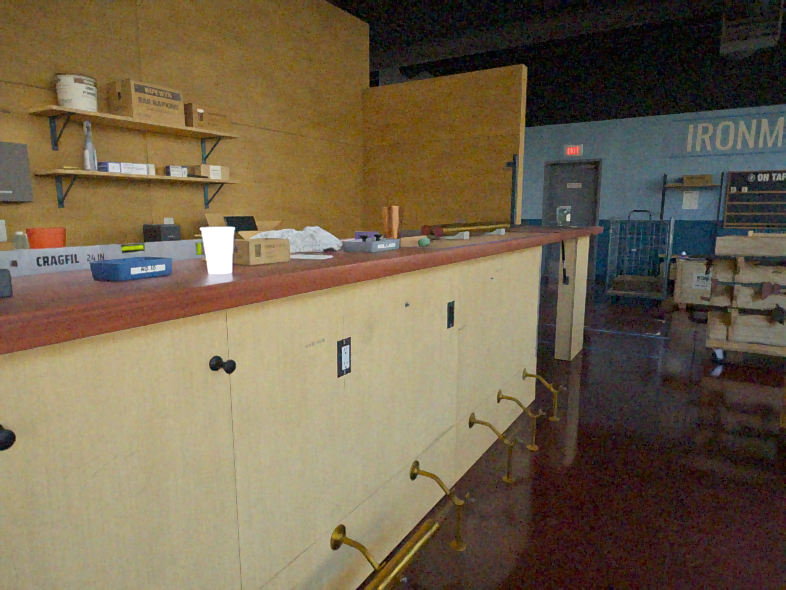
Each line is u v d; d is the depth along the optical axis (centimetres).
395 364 173.4
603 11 553.9
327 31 468.8
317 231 174.3
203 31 358.5
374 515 170.2
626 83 837.2
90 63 296.7
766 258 385.0
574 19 570.6
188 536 106.4
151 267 102.3
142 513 96.8
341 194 507.6
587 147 882.7
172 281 96.6
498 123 451.0
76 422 84.9
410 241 220.6
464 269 215.9
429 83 480.9
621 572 172.6
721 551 183.2
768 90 741.1
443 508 209.7
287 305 125.7
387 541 179.4
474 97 459.4
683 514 205.5
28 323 67.9
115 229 317.7
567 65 881.4
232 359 112.3
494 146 455.8
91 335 75.1
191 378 103.6
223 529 114.4
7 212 268.2
